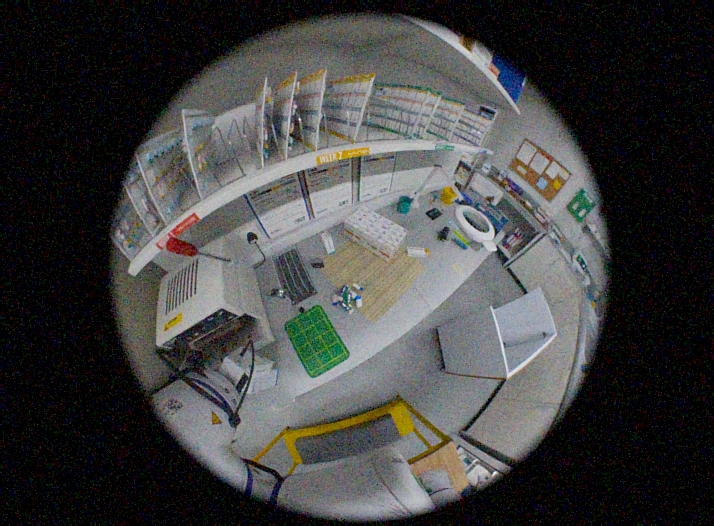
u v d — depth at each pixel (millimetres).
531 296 842
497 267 1820
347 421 867
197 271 336
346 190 690
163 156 110
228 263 399
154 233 141
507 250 1748
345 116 265
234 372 156
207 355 371
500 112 902
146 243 135
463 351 903
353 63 242
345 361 486
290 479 53
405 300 610
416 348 1308
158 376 155
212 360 367
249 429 772
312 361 476
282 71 192
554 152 677
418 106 268
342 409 1010
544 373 575
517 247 1799
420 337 1363
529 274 1405
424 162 788
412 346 1319
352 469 64
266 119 293
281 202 551
